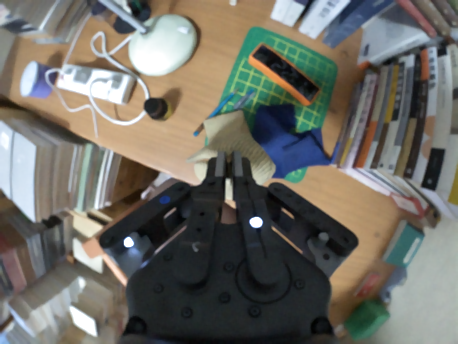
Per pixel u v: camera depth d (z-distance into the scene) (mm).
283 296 52
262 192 105
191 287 52
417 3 75
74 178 401
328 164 348
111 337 603
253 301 51
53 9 162
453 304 147
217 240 73
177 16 271
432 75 113
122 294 840
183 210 102
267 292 53
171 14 271
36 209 273
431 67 112
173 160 350
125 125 335
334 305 441
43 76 254
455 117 86
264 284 50
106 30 290
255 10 297
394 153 181
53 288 530
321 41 311
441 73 97
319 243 73
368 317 382
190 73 321
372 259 413
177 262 55
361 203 378
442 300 200
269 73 305
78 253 709
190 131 341
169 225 101
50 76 278
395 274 417
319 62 318
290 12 261
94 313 526
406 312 315
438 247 320
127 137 339
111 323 670
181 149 347
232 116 306
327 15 223
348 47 312
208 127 315
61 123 325
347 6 205
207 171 123
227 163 133
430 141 121
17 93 292
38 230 479
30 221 478
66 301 584
